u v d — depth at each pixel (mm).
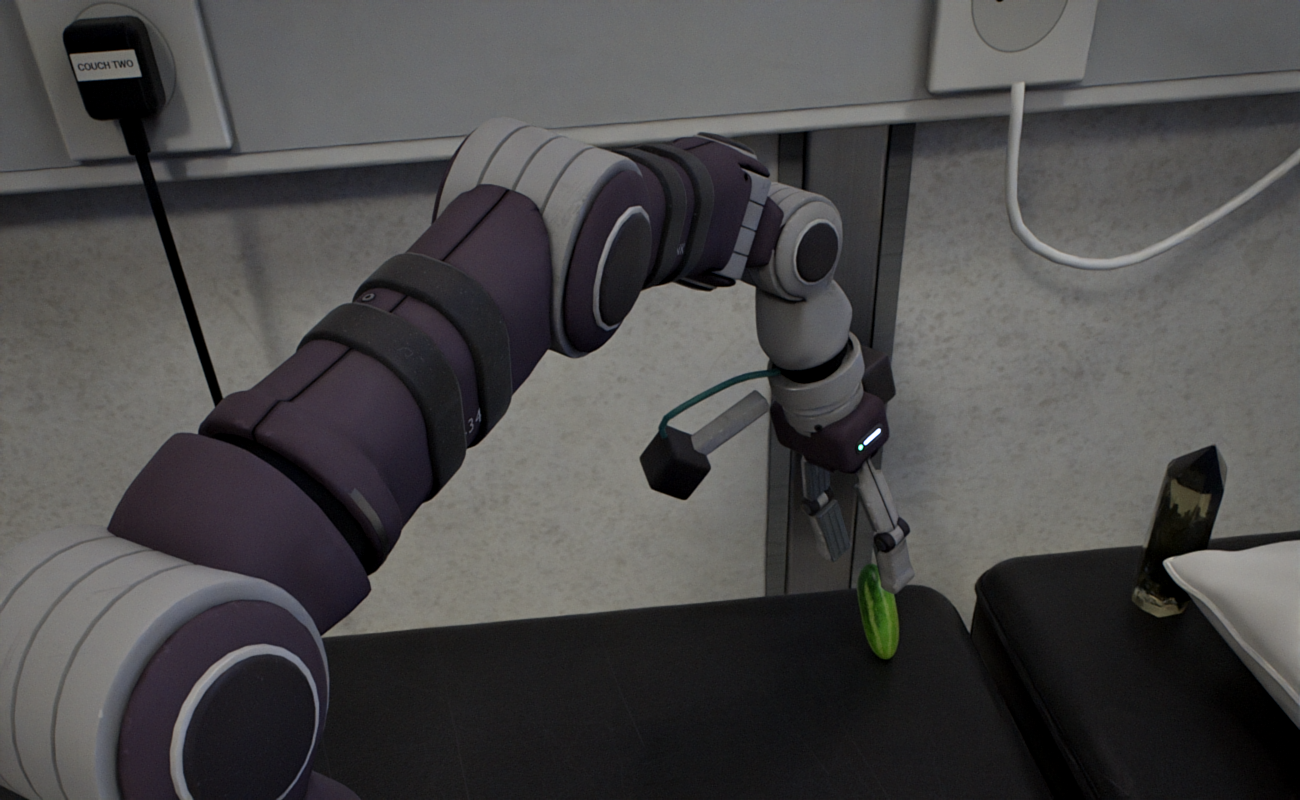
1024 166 694
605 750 640
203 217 673
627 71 598
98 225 670
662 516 830
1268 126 691
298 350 301
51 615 248
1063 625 683
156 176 612
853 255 716
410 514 317
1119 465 835
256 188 665
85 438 754
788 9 586
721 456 802
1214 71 622
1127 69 618
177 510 264
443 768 637
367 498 285
